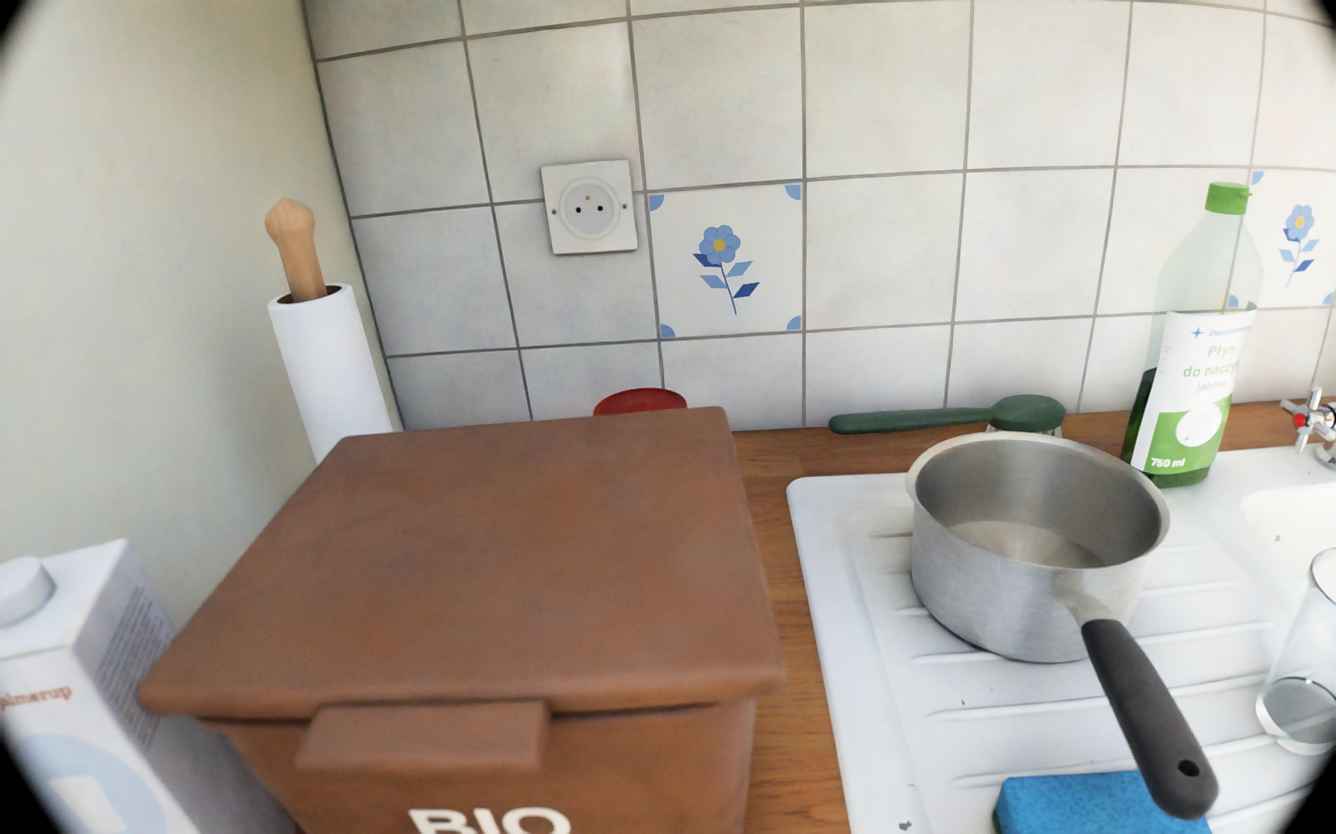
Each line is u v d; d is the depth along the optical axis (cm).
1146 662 28.5
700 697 18.2
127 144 37.3
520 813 21.5
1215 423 51.5
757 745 36.7
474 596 21.8
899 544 52.6
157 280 40.0
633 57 56.9
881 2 54.0
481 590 22.0
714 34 55.7
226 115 46.6
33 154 30.3
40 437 31.0
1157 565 46.8
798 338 67.0
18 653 18.3
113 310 36.4
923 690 39.5
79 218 33.8
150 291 39.4
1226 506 51.0
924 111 57.4
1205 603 42.6
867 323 65.9
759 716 38.6
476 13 55.7
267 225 38.6
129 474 37.1
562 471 28.8
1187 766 23.2
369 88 58.7
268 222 38.4
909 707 38.5
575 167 60.1
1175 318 48.4
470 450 31.3
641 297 65.9
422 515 26.5
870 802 32.4
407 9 55.7
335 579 23.0
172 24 40.5
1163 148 57.2
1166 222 60.0
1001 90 56.2
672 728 19.4
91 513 34.0
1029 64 55.1
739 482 27.1
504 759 16.4
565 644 19.5
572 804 21.4
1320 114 54.1
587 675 18.4
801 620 45.5
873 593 47.8
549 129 59.7
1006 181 59.5
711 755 20.6
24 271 30.2
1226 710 34.5
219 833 24.6
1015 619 38.9
